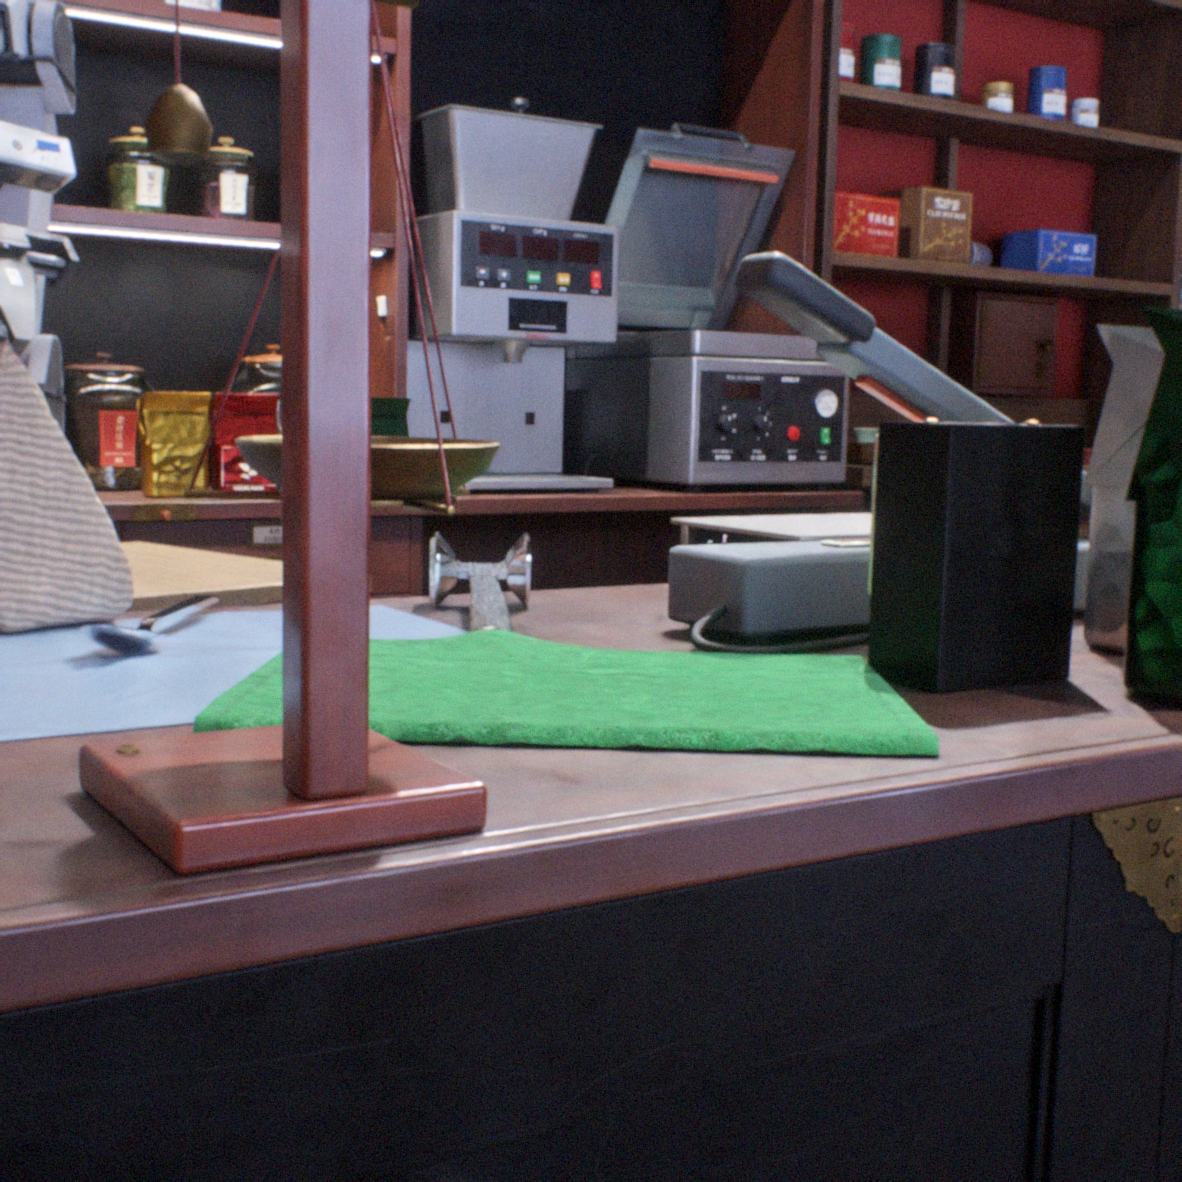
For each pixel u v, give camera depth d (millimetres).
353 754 453
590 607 1011
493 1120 474
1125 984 637
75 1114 403
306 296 429
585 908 484
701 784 545
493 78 2499
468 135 2165
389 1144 455
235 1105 427
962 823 569
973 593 734
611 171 2640
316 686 444
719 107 2745
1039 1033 618
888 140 2980
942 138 3023
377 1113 452
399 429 2131
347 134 429
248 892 420
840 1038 551
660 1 2652
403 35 2141
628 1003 497
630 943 495
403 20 2138
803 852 528
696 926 509
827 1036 548
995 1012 605
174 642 820
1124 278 3252
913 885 562
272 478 498
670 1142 523
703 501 2348
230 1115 427
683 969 508
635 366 2444
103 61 2169
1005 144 3074
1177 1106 667
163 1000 412
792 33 2569
